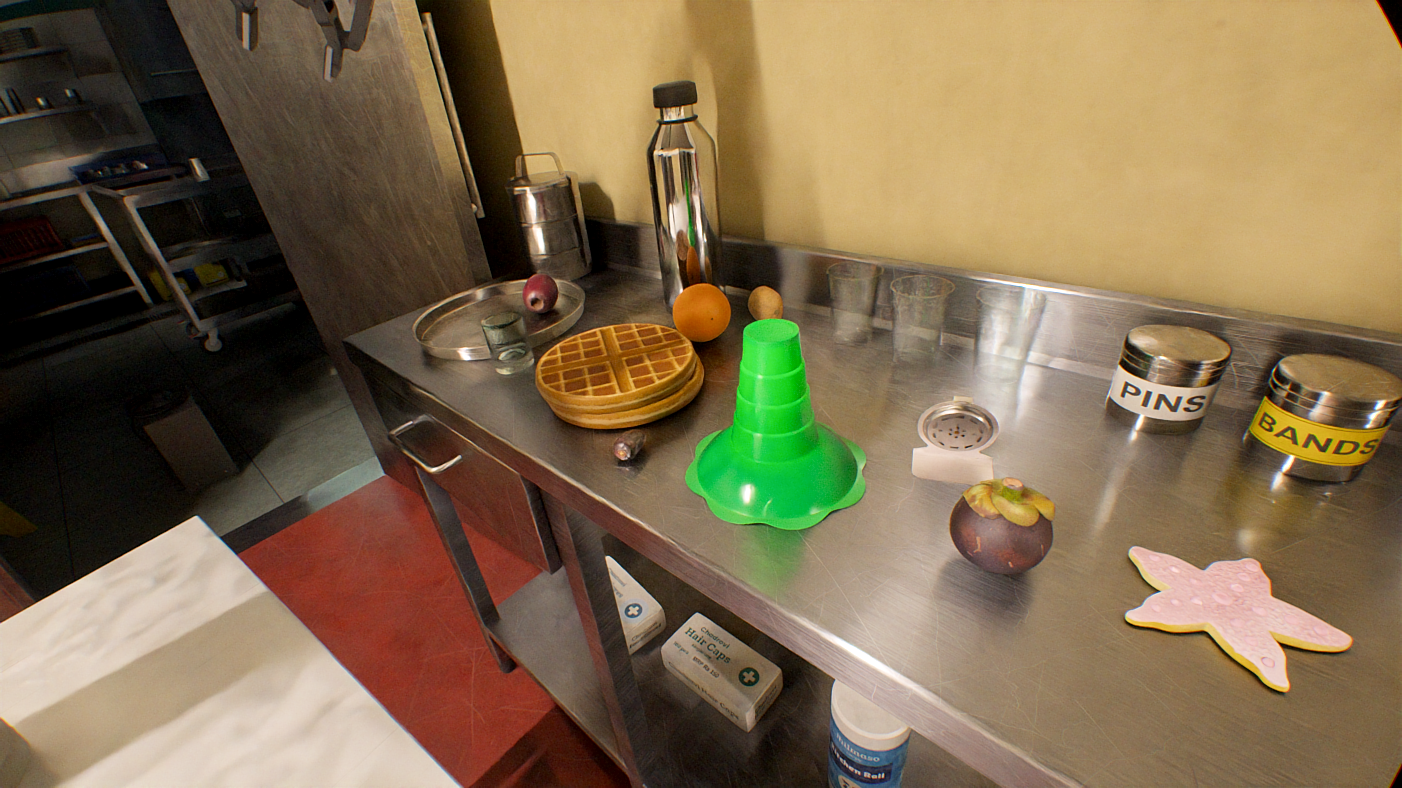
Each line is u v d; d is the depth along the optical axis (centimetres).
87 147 420.3
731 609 43.4
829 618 37.8
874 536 43.3
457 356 77.2
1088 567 38.8
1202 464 45.7
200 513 199.7
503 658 130.1
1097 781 28.3
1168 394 47.1
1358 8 38.5
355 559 171.4
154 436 196.9
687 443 56.0
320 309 167.5
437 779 38.8
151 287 468.4
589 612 72.1
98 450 246.9
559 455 56.7
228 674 47.8
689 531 46.0
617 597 118.5
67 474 232.8
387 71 95.8
